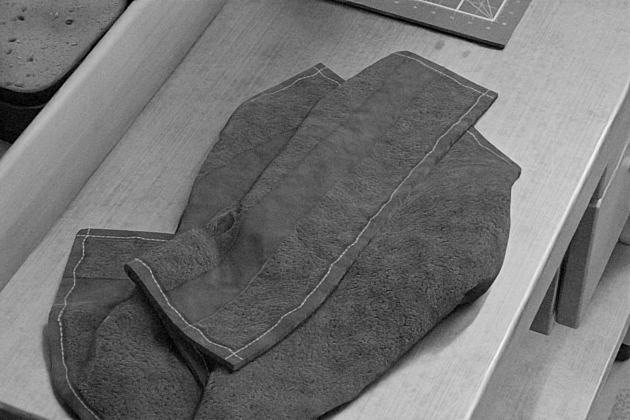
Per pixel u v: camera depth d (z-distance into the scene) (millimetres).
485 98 1056
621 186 1409
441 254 922
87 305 925
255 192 945
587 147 1034
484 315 938
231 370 876
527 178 1014
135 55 1016
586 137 1040
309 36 1105
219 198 980
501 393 1795
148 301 906
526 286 953
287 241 927
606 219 1383
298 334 904
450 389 901
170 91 1066
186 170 1016
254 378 876
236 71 1080
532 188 1008
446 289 913
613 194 1377
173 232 980
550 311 1419
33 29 1026
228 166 1000
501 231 942
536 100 1063
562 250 1009
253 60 1088
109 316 901
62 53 1012
